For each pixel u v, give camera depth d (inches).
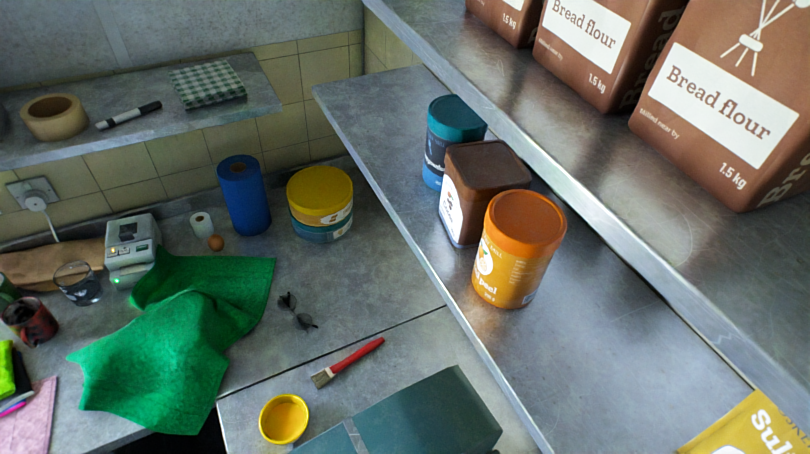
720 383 21.89
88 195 50.82
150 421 40.05
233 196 50.63
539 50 17.85
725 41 11.76
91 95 41.21
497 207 21.88
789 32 10.42
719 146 12.59
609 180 13.51
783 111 10.91
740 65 11.54
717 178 12.89
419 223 28.09
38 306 44.88
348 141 33.45
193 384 41.07
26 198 46.50
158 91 42.19
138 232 49.53
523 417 20.82
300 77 52.78
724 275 11.24
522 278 22.08
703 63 12.39
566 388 21.33
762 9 10.84
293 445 39.49
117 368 39.54
